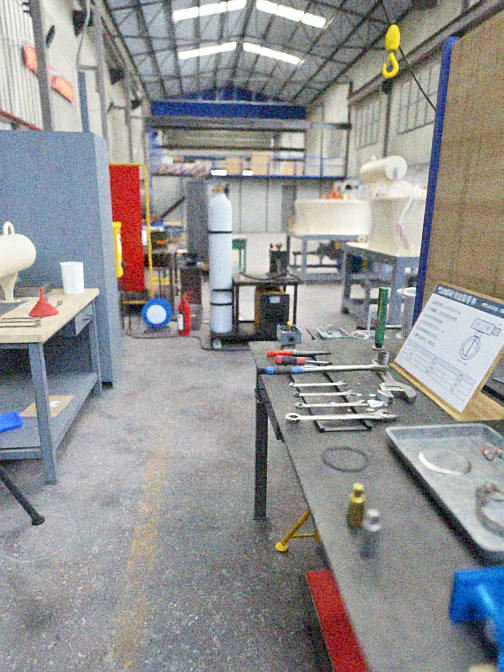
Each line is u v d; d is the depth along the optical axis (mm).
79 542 1860
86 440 2669
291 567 1740
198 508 2076
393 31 2294
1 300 2669
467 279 1539
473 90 1483
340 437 1093
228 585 1654
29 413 2594
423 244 1805
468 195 1523
